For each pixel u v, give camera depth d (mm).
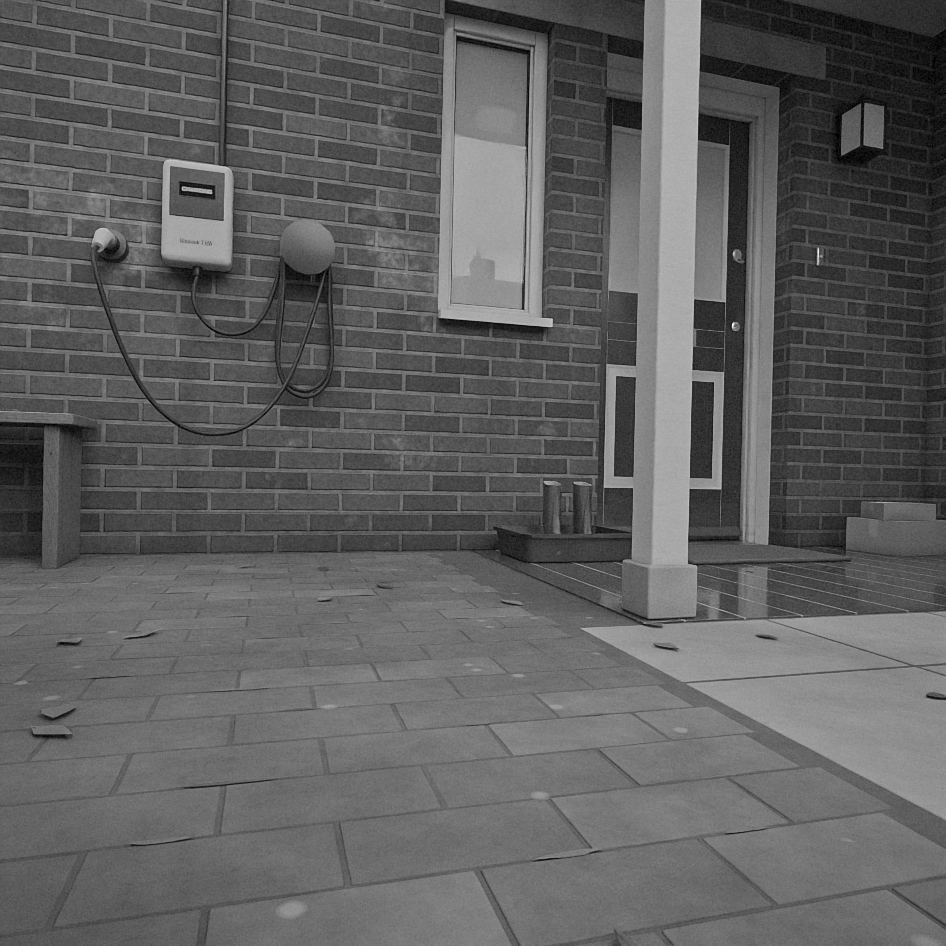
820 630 1443
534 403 2777
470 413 2705
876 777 739
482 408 2718
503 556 2529
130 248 2367
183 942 460
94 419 2343
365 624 1406
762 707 954
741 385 3336
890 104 3247
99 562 2184
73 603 1552
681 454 1518
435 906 504
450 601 1669
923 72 3299
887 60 3240
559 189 2796
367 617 1471
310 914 492
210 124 2432
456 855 572
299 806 648
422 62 2636
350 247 2570
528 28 2819
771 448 3212
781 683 1067
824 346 3161
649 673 1109
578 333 2826
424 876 543
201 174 2330
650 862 567
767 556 2574
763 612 1597
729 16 3003
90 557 2294
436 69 2651
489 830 612
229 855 564
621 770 745
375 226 2595
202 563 2214
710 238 3302
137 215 2372
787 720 905
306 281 2528
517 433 2759
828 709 952
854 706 967
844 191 3181
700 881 542
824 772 749
